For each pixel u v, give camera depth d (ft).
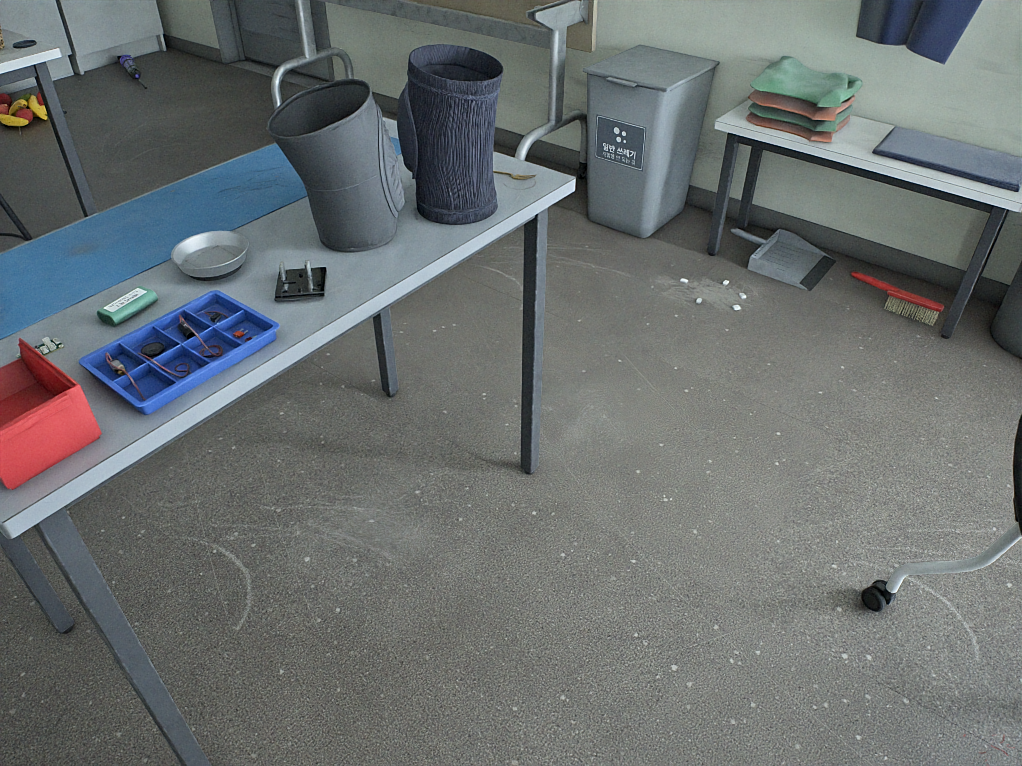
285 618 4.828
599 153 8.358
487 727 4.285
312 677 4.515
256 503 5.577
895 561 5.176
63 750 4.139
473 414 6.344
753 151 8.233
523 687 4.476
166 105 12.100
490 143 3.780
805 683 4.486
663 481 5.763
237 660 4.595
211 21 13.432
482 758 4.148
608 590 5.006
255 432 6.165
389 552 5.241
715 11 7.961
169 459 5.922
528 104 10.097
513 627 4.790
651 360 6.916
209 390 2.887
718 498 5.630
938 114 7.139
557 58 8.239
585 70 7.876
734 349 7.050
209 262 3.555
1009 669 4.532
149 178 9.938
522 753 4.170
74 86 12.930
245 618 4.825
